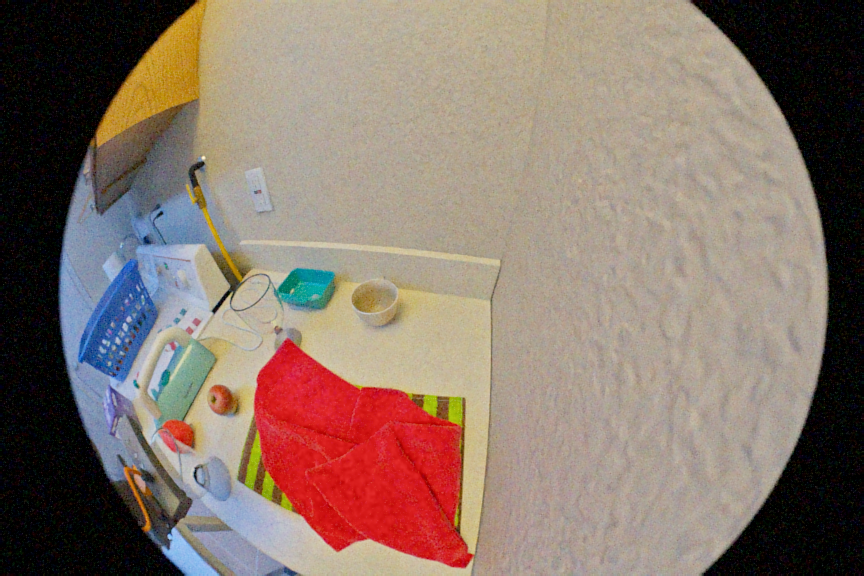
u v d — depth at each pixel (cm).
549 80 15.6
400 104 23.9
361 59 17.9
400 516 17.1
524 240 27.7
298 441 22.8
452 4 10.7
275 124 24.5
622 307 8.5
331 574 8.8
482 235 39.3
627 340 7.7
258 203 36.7
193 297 37.9
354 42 15.4
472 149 28.3
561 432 11.2
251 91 17.9
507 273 36.0
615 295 9.1
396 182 33.6
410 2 10.4
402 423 26.1
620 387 7.4
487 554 12.0
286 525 13.2
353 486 19.0
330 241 44.3
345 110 24.3
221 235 45.6
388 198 36.0
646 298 6.8
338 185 34.5
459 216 37.1
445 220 38.1
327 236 43.4
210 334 34.0
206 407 22.2
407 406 29.4
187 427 15.8
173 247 32.9
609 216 9.8
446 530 15.8
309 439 22.7
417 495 19.1
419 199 35.6
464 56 17.6
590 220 11.9
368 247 43.1
